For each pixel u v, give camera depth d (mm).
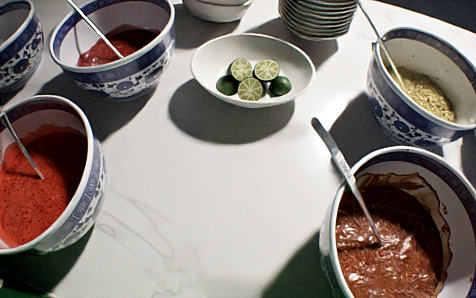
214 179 329
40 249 209
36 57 389
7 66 340
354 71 413
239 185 325
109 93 328
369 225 263
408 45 348
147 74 327
